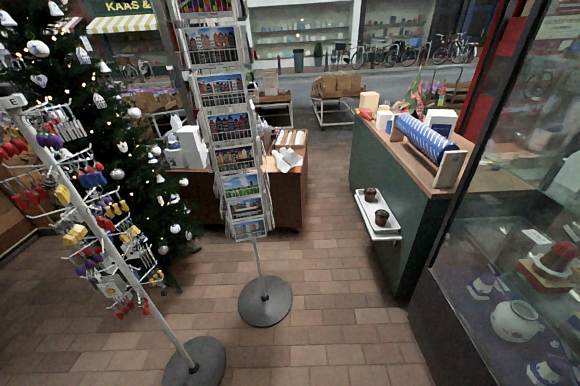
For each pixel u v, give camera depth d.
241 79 0.755
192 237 1.683
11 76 0.940
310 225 2.215
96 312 1.599
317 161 3.326
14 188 1.971
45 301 1.691
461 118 2.885
